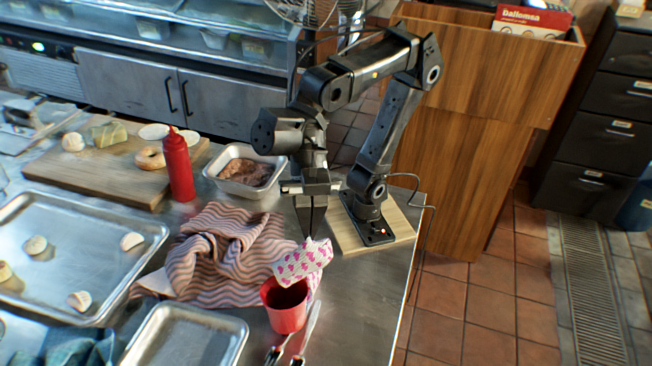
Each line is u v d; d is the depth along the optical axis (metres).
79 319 0.803
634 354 1.733
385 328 0.831
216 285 0.878
